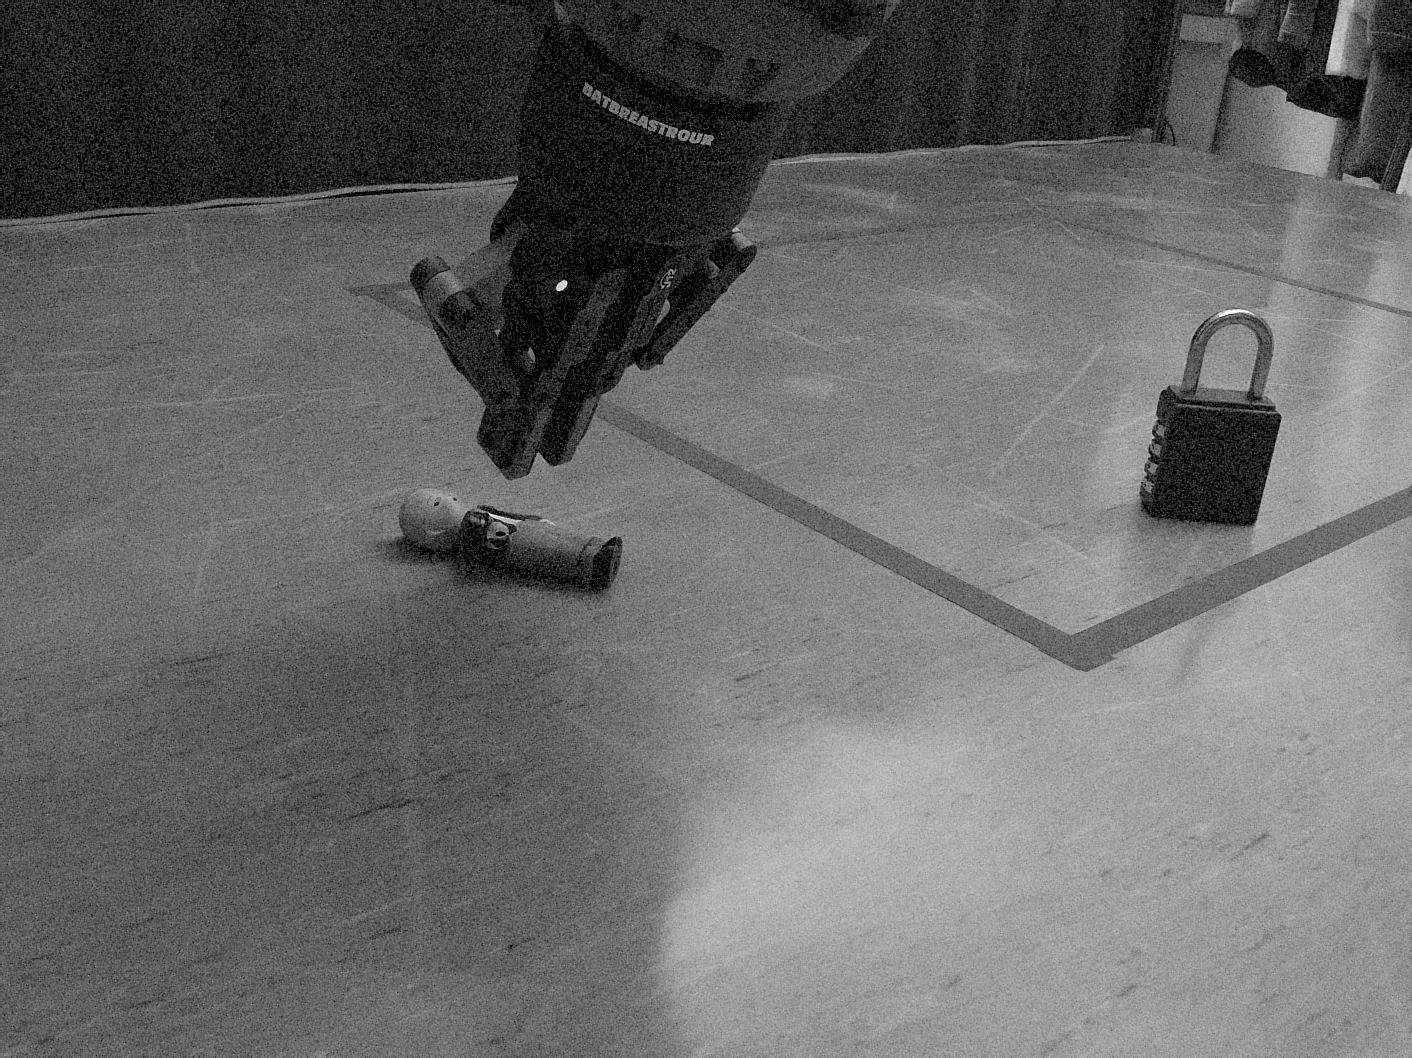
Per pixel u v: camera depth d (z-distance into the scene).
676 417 0.720
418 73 1.164
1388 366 0.914
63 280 0.874
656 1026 0.331
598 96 0.379
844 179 1.394
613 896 0.373
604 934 0.359
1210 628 0.544
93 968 0.333
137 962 0.336
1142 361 0.878
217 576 0.524
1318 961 0.367
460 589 0.529
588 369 0.490
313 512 0.582
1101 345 0.905
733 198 0.408
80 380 0.708
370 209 1.117
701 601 0.534
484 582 0.535
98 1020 0.318
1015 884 0.390
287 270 0.930
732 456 0.675
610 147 0.386
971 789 0.431
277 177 1.111
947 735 0.459
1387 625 0.557
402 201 1.153
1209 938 0.373
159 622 0.489
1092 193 1.433
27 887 0.357
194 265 0.926
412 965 0.343
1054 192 1.420
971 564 0.582
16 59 0.957
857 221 1.209
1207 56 2.712
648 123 0.379
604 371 0.486
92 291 0.855
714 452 0.678
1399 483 0.710
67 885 0.359
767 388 0.773
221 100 1.069
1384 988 0.359
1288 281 1.125
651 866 0.386
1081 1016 0.343
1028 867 0.397
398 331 0.822
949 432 0.729
